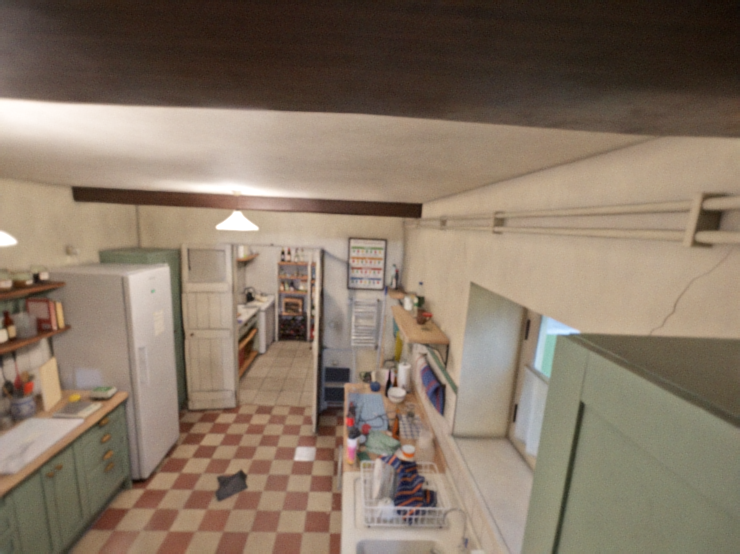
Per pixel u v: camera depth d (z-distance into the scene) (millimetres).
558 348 500
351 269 3958
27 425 2228
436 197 2350
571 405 467
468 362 1868
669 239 649
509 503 1489
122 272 2714
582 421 456
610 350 435
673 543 326
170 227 3811
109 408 2538
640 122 233
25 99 238
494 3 118
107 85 205
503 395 1912
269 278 6716
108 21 137
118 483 2738
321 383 4228
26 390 2293
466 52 152
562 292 1018
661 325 696
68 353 2738
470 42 144
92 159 1364
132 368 2778
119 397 2657
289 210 2968
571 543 468
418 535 1589
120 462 2765
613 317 821
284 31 141
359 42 148
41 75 193
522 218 1269
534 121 243
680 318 657
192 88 207
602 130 255
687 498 315
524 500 1510
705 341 493
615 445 400
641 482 363
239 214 2581
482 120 248
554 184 1079
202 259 3890
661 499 340
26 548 1946
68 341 2719
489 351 1859
